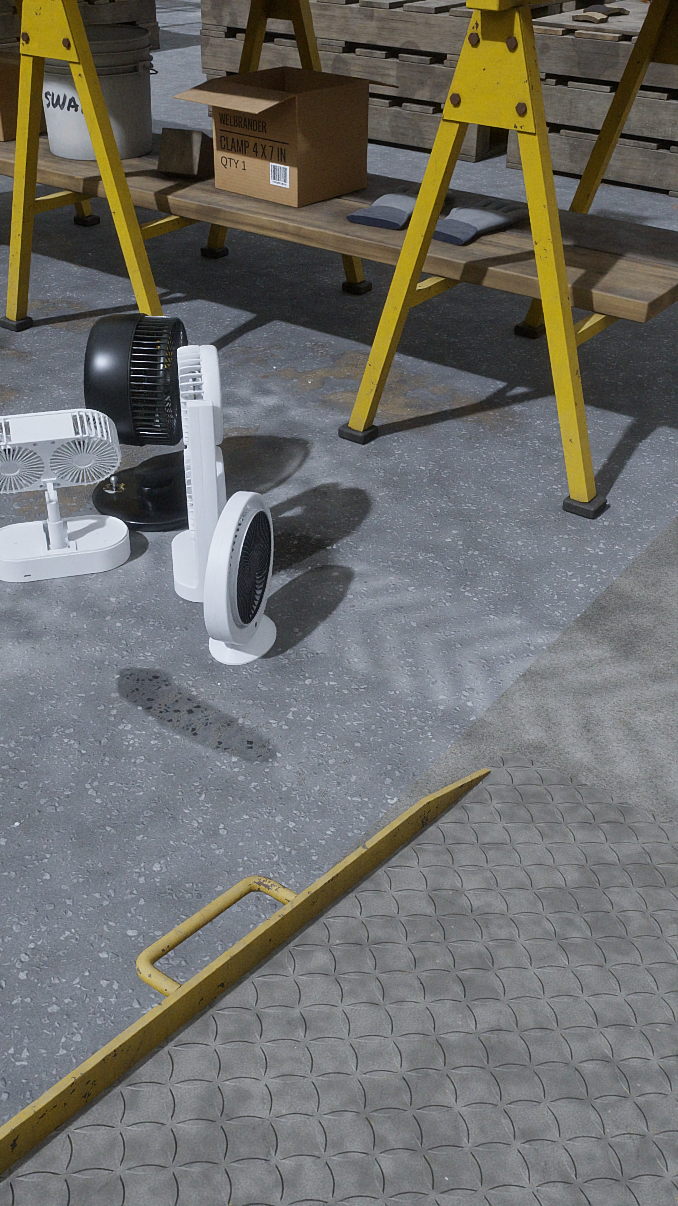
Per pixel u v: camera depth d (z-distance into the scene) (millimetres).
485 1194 808
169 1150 808
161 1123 827
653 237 2061
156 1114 833
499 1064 918
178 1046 893
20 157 2240
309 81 2300
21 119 2193
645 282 1851
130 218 2160
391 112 3910
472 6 1538
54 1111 802
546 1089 901
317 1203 785
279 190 2198
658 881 1165
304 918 1033
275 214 2150
